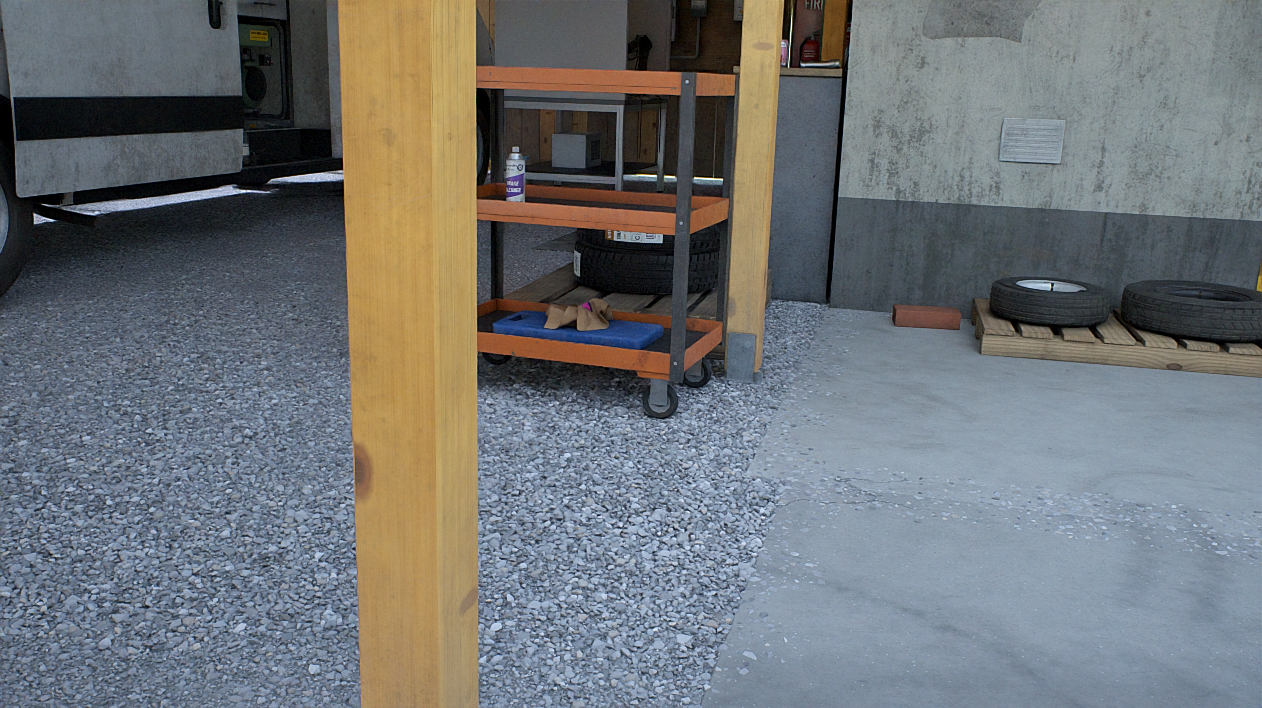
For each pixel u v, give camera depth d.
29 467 2.422
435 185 1.040
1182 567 2.090
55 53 3.883
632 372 3.351
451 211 1.076
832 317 4.251
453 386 1.120
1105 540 2.205
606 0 7.204
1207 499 2.449
